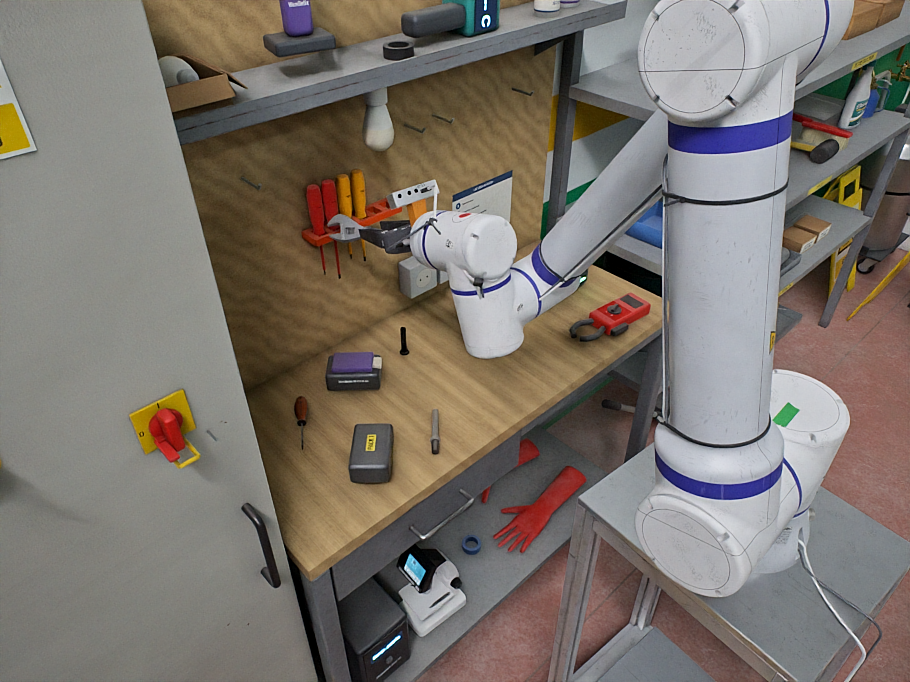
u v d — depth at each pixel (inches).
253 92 41.71
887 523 90.03
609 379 111.43
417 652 66.82
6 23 21.88
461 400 56.96
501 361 60.92
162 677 41.46
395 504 48.54
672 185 28.53
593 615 79.93
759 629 40.75
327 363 58.15
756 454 32.83
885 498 93.24
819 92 117.29
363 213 56.00
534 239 77.24
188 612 40.41
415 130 55.82
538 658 75.96
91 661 36.86
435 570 63.31
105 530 33.54
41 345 27.26
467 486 54.46
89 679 37.37
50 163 24.53
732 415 31.77
